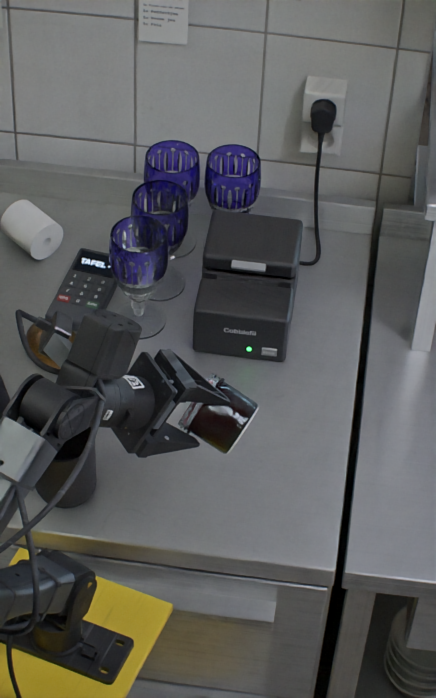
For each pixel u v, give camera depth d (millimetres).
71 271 2376
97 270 2378
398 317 2363
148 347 2299
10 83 2416
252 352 2273
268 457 2158
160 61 2346
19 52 2368
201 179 2509
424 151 2561
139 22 2288
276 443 2177
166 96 2395
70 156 2511
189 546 2045
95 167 2521
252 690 2276
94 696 1913
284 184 2492
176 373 1772
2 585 1718
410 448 2179
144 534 2056
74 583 1861
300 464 2151
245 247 2269
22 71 2395
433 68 2328
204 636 2184
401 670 2606
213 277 2277
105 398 1684
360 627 2150
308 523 2079
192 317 2346
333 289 2401
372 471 2147
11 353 2280
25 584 1762
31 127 2477
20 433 1622
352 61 2297
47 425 1616
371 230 2485
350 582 2039
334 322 2350
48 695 1911
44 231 2386
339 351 2308
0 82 2417
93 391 1666
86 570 1879
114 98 2411
